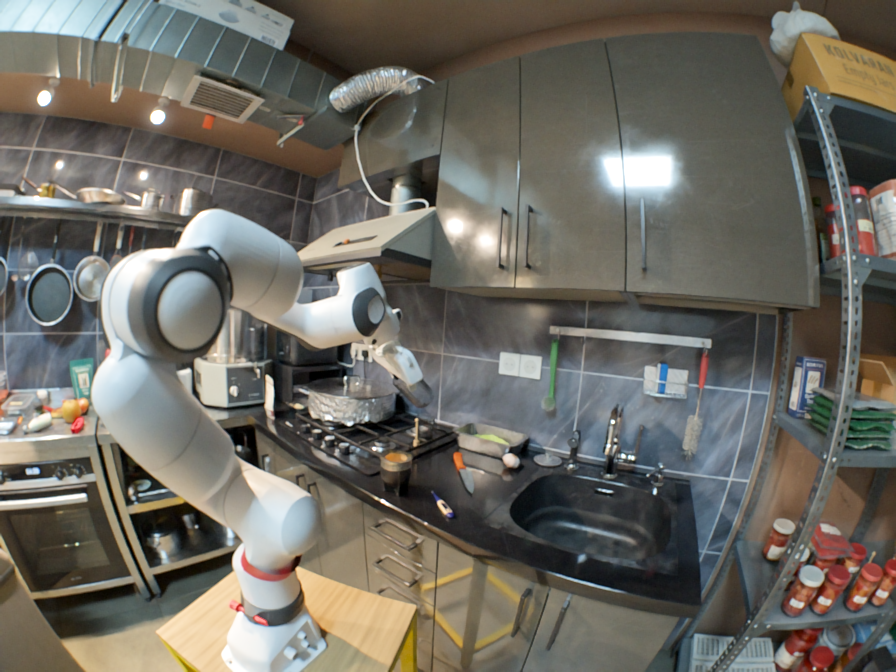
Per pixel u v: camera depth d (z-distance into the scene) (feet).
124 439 0.655
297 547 1.129
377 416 4.129
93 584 1.600
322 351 5.354
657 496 2.617
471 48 4.329
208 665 0.854
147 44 1.373
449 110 3.311
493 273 3.045
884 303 1.432
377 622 1.643
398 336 5.189
